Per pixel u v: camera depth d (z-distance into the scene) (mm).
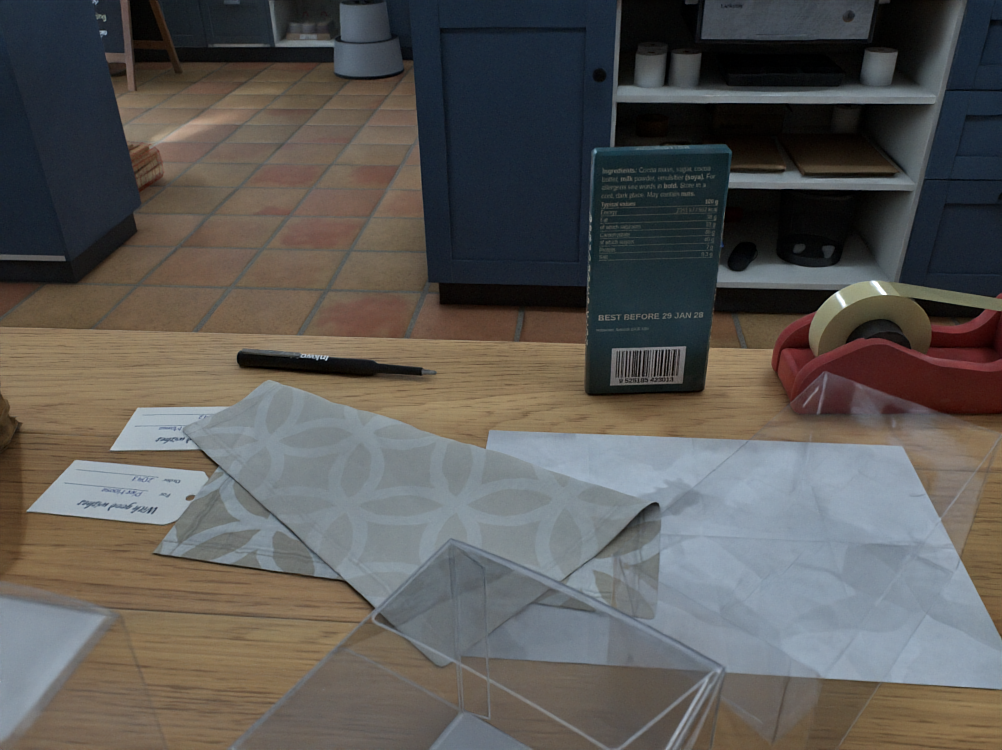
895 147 2366
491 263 2405
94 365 589
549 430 514
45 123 2534
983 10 1966
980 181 2166
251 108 4572
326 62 5520
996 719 340
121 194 2964
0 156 2524
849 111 2540
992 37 2000
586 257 2369
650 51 2226
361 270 2782
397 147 3921
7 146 2505
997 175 2154
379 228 3087
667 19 2563
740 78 2205
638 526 438
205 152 3907
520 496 451
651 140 2515
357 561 419
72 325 2491
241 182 3548
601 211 482
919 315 506
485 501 452
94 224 2806
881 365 502
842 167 2277
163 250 2950
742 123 2579
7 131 2482
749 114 2564
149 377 574
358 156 3816
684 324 520
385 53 5054
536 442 503
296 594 404
